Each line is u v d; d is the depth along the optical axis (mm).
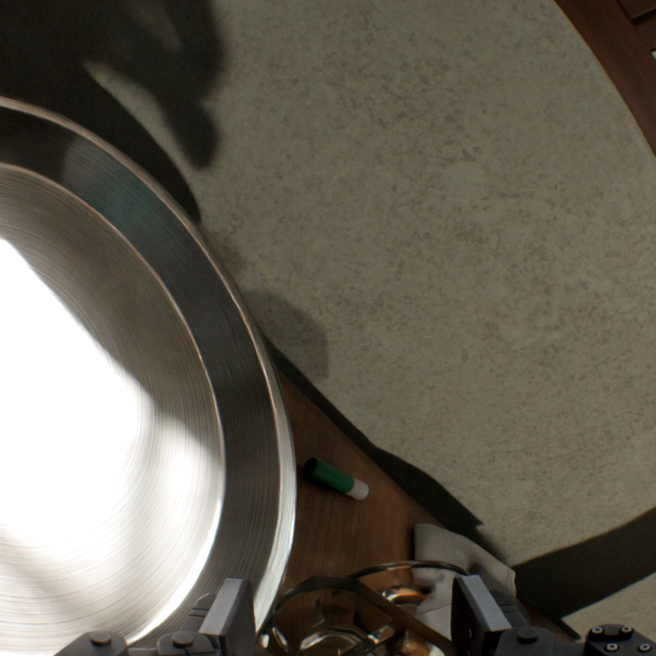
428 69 244
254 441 210
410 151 270
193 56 243
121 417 173
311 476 281
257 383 223
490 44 232
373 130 265
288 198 289
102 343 180
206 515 184
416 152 270
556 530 429
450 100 252
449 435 376
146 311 208
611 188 268
